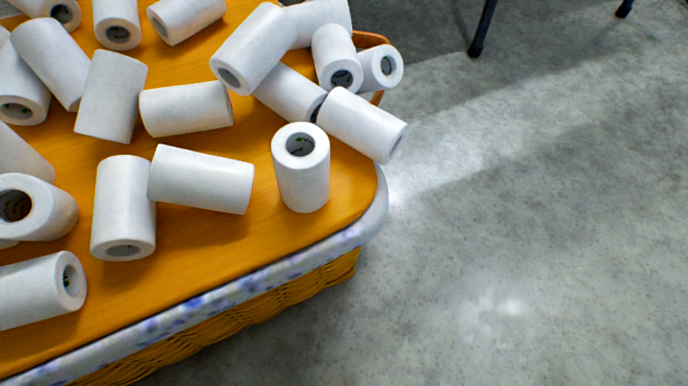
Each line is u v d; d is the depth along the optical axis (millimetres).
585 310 546
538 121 715
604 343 525
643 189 651
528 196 634
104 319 291
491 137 692
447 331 524
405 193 627
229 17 466
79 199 339
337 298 540
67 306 270
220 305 316
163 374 484
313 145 298
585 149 687
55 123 378
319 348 507
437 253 579
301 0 860
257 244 325
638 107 743
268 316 515
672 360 518
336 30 394
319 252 333
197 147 371
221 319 422
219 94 349
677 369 513
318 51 382
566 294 556
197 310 307
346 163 369
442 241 589
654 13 891
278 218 338
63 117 382
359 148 353
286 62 432
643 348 524
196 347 468
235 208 311
